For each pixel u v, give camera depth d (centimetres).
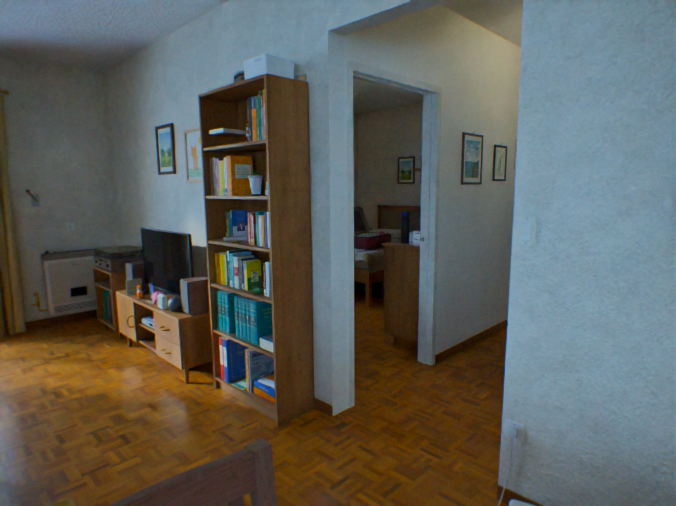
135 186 439.7
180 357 304.8
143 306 362.1
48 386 310.6
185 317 303.9
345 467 218.9
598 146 151.9
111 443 240.4
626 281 150.8
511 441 185.1
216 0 292.7
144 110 404.5
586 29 150.0
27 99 421.2
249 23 280.2
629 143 145.4
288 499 196.4
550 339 171.4
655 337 146.7
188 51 337.1
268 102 229.6
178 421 263.4
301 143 248.2
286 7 254.2
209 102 280.7
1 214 399.4
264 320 270.2
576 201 159.0
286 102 237.8
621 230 150.1
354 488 203.4
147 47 385.6
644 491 154.1
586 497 168.5
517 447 186.4
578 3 150.7
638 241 147.0
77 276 453.9
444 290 346.5
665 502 149.8
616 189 149.7
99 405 283.1
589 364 162.4
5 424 259.5
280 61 236.9
